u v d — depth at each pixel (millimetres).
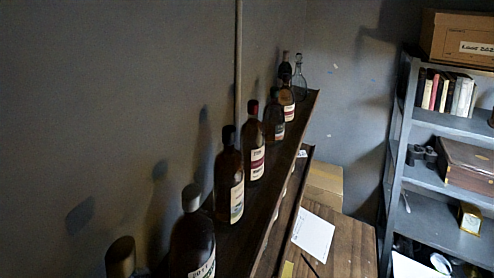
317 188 1532
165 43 461
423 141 1512
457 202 1480
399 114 1549
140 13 401
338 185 1550
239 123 776
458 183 1214
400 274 1115
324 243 1226
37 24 272
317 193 1538
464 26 1087
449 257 1368
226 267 498
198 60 567
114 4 357
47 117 291
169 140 499
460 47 1104
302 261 1144
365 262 1149
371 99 1611
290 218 969
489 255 1214
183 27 505
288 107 985
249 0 802
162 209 500
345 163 1756
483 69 1078
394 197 1309
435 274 1119
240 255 521
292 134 943
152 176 464
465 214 1325
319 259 1154
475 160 1227
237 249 533
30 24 267
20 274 281
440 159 1331
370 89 1604
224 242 546
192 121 568
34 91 276
